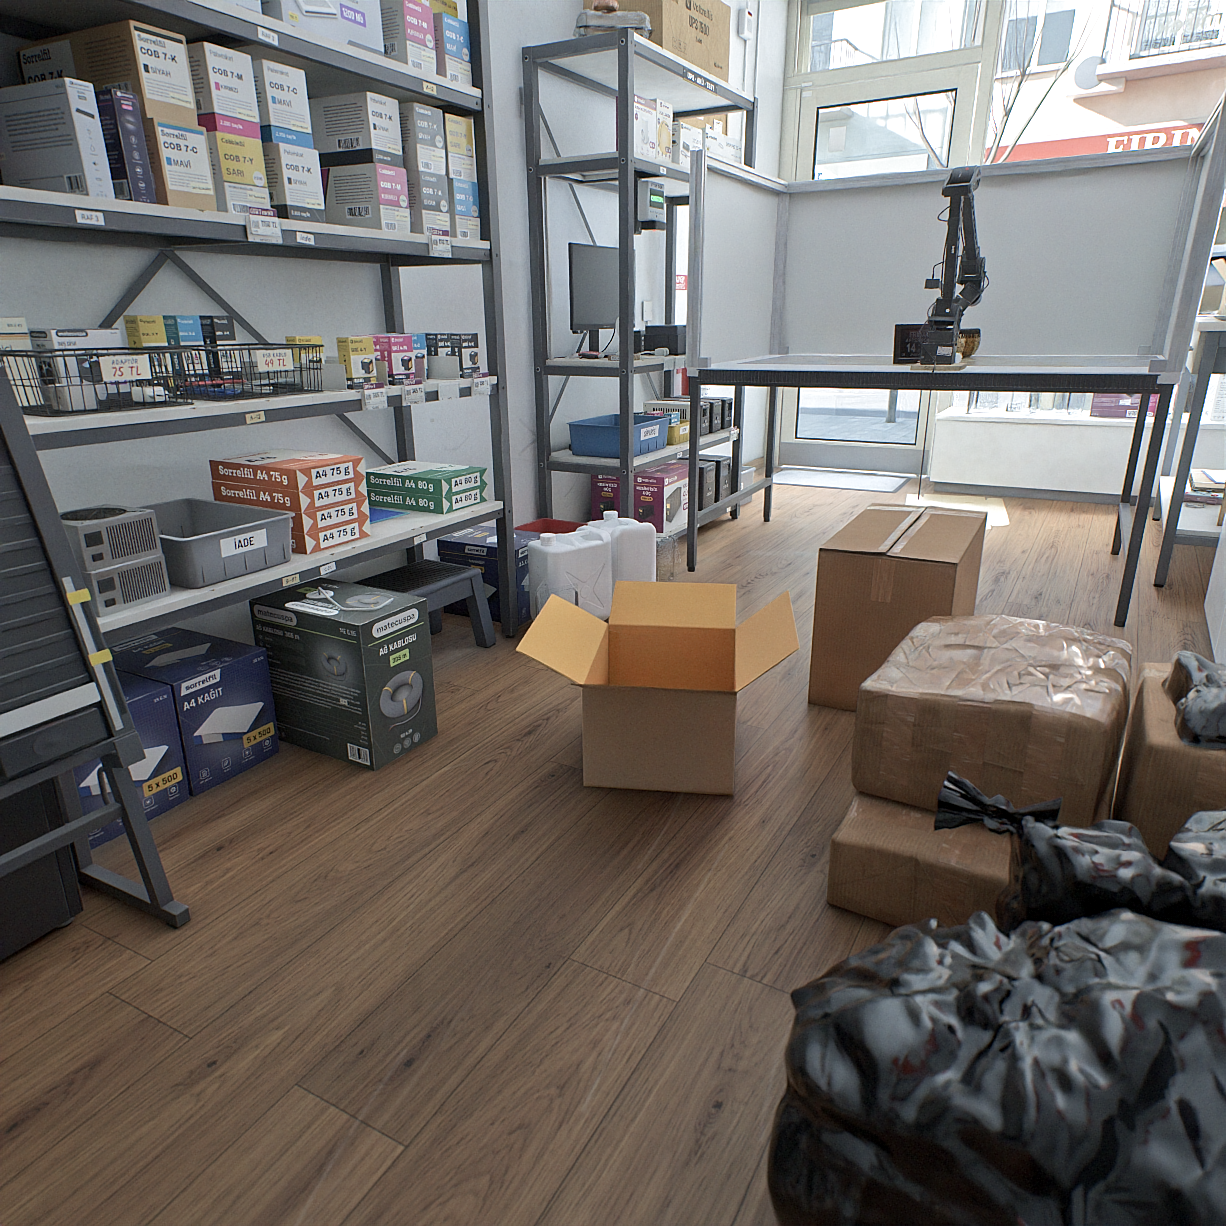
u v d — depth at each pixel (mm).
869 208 3706
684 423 3700
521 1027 1270
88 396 1585
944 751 1449
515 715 2242
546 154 3252
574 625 2072
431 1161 1077
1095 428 4445
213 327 2057
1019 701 1383
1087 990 869
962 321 3668
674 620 2183
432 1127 1120
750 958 1398
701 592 2248
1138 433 3467
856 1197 861
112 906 1545
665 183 3596
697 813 1797
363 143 2048
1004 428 4643
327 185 2130
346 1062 1217
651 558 2946
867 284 3793
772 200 3767
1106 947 930
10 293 1799
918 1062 865
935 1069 862
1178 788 1346
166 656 1942
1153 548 3714
